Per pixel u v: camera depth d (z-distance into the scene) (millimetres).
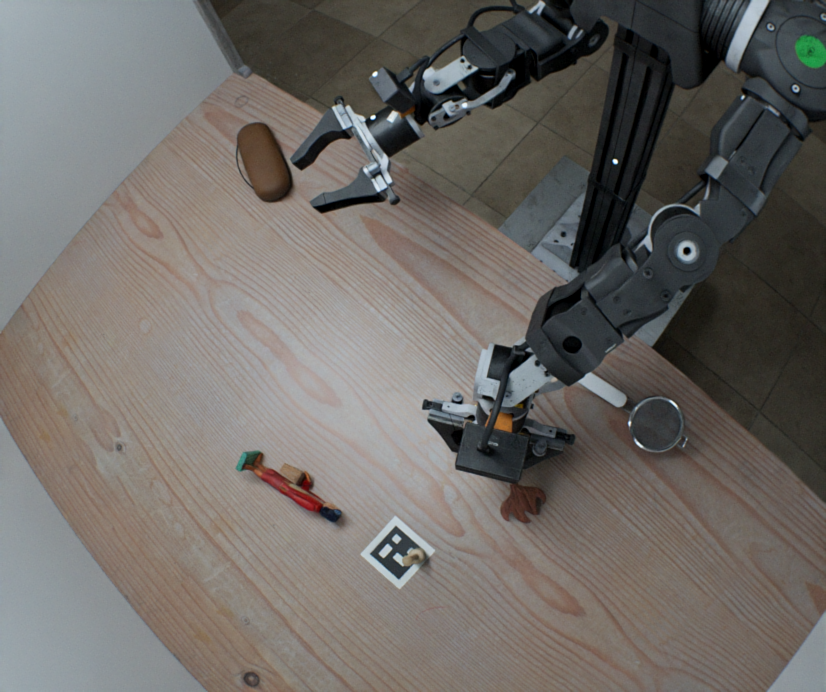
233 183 966
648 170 1651
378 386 836
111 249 974
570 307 549
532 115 1755
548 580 733
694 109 1686
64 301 963
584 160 1688
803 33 359
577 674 691
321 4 2034
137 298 936
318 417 837
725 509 717
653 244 486
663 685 665
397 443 811
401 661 731
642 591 708
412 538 775
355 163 939
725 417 750
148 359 903
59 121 808
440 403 716
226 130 1002
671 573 708
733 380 1455
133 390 893
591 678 686
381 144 696
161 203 981
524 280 845
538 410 795
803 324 1457
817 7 347
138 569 815
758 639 656
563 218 1130
